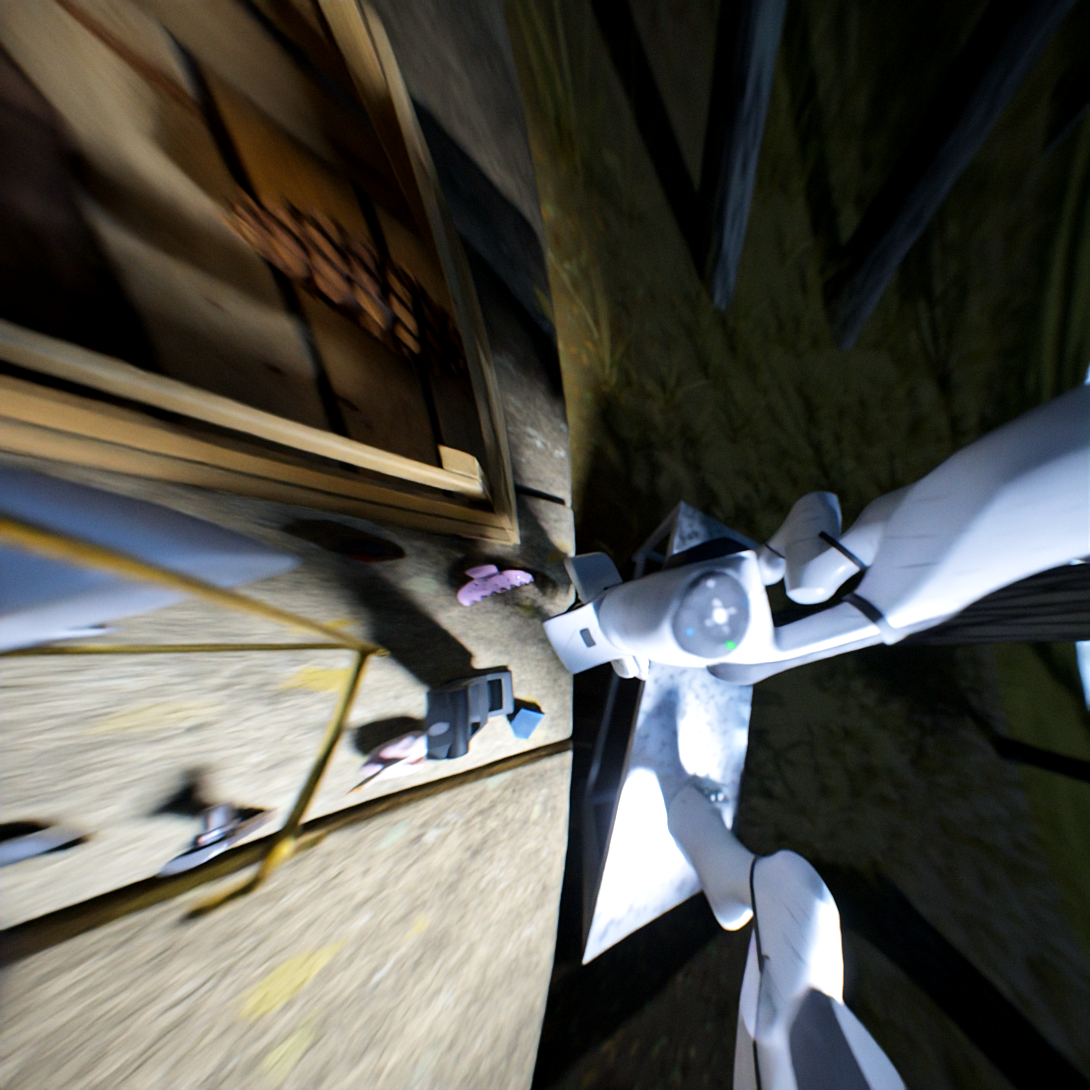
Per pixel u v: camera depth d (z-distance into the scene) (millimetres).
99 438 278
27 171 314
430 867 390
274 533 342
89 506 150
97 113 342
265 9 343
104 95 345
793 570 492
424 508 326
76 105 339
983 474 169
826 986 373
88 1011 316
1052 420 162
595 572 294
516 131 513
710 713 750
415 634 380
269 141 380
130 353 326
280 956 347
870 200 2538
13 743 299
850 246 2262
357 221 399
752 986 392
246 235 330
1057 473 156
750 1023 371
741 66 1264
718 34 1275
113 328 324
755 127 1343
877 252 2198
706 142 1397
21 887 302
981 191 4093
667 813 654
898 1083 187
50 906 306
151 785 315
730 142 1350
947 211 3578
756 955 406
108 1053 321
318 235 329
